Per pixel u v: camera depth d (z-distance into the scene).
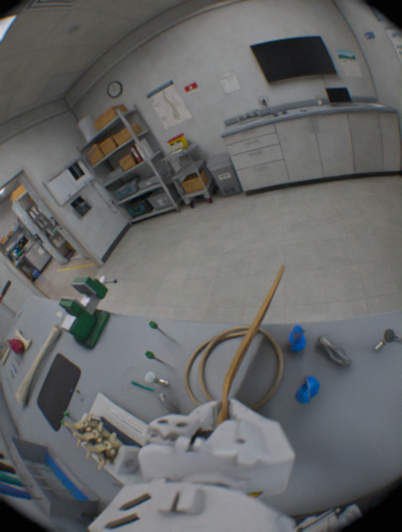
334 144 1.512
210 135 2.405
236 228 2.096
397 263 0.889
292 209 1.885
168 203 3.067
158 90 2.014
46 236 3.904
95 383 0.363
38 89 1.325
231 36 1.204
